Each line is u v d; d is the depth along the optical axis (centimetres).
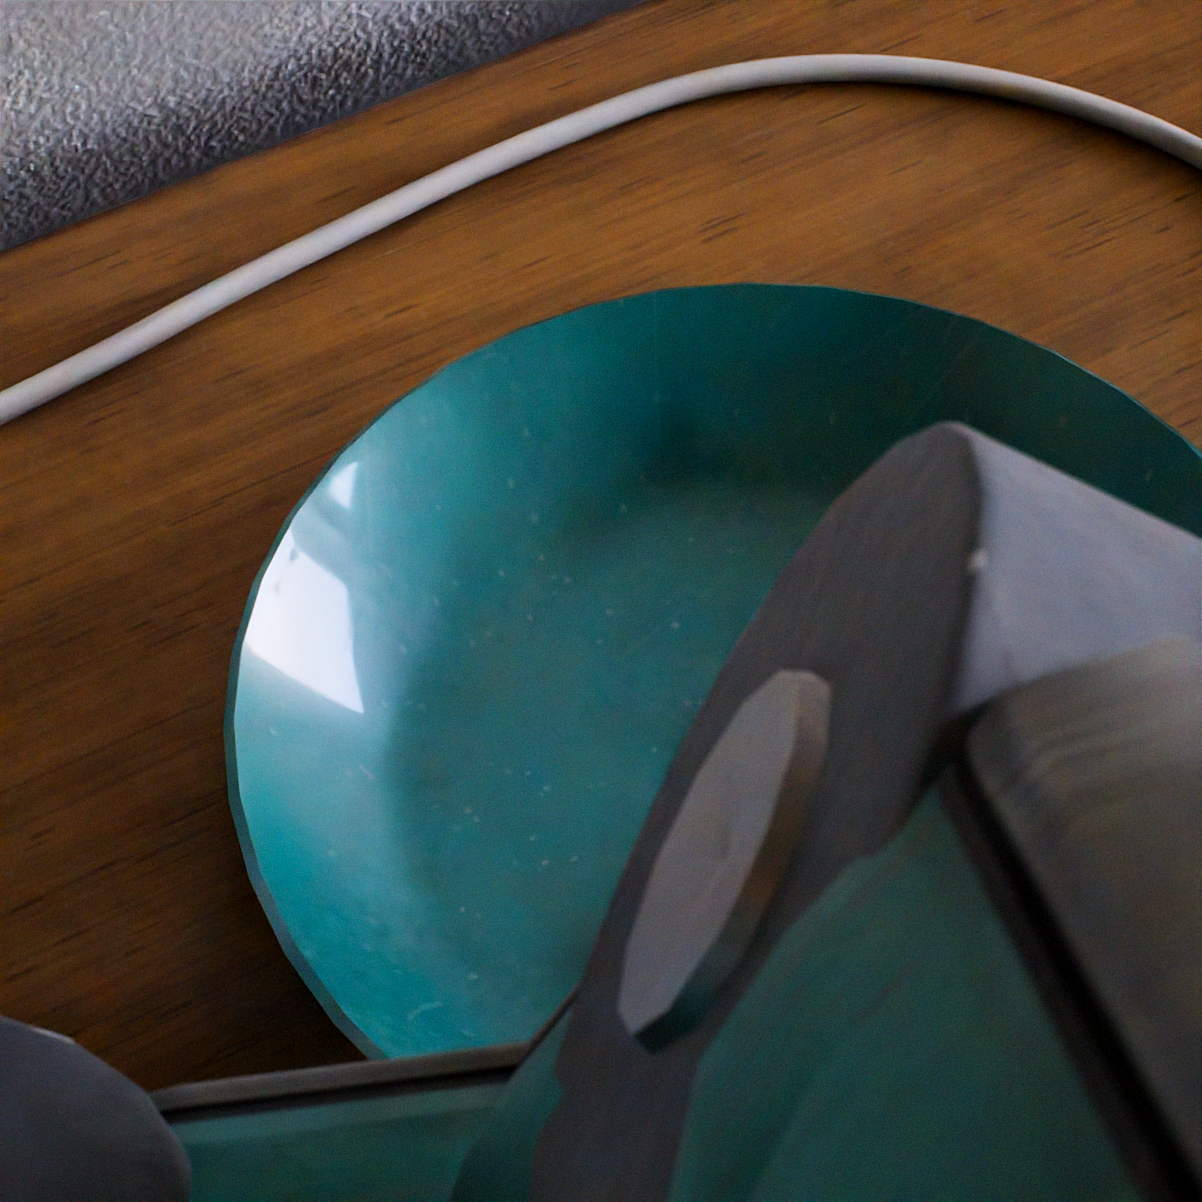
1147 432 34.2
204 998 32.0
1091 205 38.7
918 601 5.1
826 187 38.8
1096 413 34.5
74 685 34.2
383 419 33.8
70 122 40.0
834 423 35.4
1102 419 34.4
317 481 33.3
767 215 38.5
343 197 38.4
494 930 32.1
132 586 34.9
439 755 33.3
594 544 35.0
